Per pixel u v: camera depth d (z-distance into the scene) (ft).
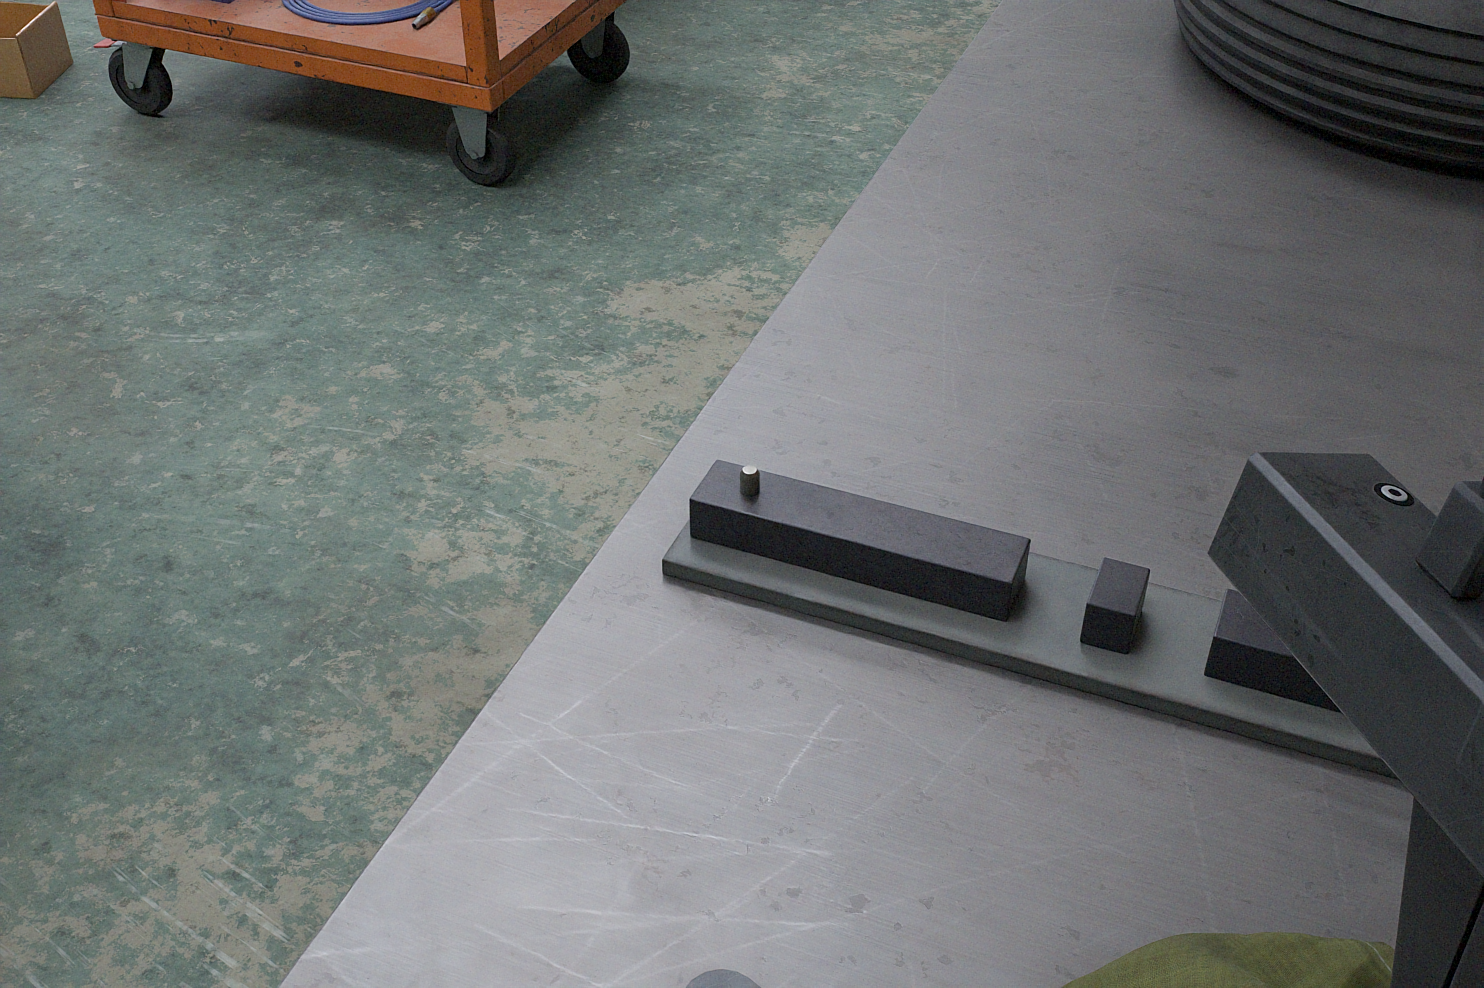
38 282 7.963
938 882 1.694
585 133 9.256
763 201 8.628
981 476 2.236
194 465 6.810
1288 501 0.997
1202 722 1.867
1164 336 2.514
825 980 1.600
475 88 8.258
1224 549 1.056
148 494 6.657
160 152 9.058
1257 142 3.036
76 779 5.452
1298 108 3.029
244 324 7.669
